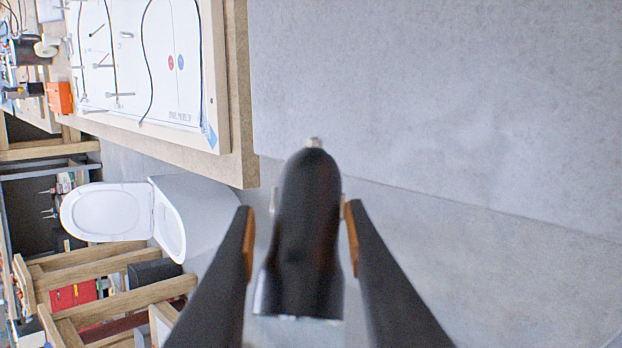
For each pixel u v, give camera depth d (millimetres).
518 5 253
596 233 238
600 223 236
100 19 922
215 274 111
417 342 90
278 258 128
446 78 295
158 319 2806
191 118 655
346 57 363
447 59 292
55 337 2263
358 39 350
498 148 274
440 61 296
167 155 795
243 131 593
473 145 286
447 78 294
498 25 263
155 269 3092
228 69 590
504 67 264
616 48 220
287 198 136
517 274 1258
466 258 1379
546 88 247
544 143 252
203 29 589
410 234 1537
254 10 453
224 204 2349
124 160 3911
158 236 2418
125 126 896
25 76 1799
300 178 136
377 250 117
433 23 296
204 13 581
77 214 2299
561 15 237
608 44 222
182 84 662
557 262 1169
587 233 242
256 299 128
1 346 4729
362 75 352
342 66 367
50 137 4717
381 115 342
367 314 107
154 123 772
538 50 248
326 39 378
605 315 1098
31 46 1380
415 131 320
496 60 267
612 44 221
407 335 92
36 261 3309
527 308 1250
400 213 1559
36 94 1592
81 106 1146
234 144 606
